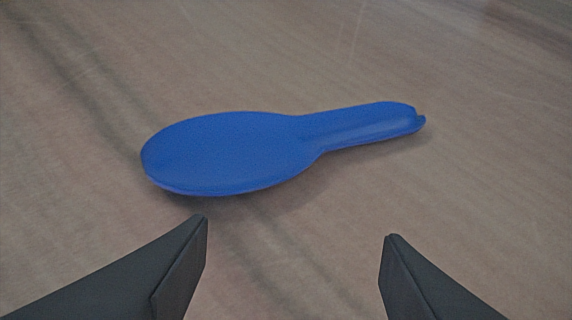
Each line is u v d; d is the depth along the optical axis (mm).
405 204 319
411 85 426
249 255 280
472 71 450
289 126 355
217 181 306
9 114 360
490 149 367
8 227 284
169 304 101
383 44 477
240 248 284
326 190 323
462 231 305
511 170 351
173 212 301
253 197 314
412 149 361
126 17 484
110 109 373
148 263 102
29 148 335
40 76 399
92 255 273
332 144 336
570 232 310
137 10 496
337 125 362
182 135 340
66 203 300
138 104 380
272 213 305
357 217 307
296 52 455
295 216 305
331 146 327
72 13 483
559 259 293
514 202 327
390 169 343
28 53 423
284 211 307
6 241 277
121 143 345
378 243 293
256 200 313
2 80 391
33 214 292
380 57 458
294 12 517
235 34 473
